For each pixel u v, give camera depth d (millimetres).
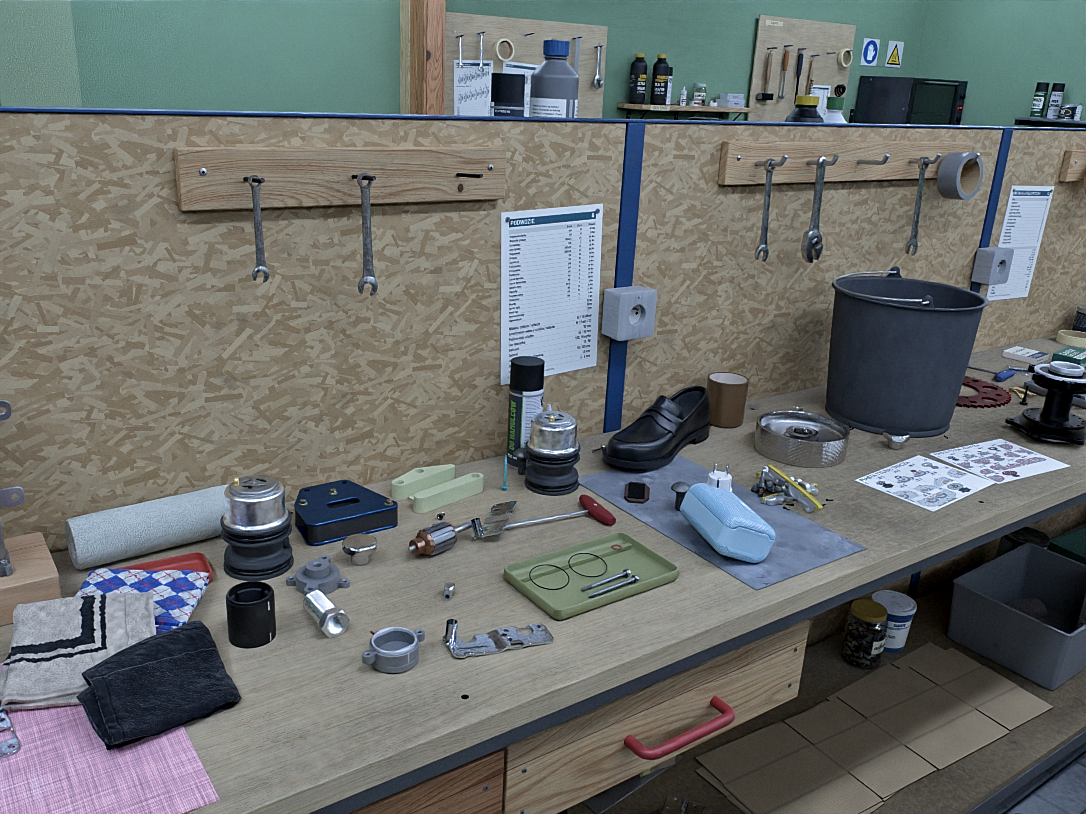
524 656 1092
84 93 3451
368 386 1474
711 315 1875
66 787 861
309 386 1416
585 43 4588
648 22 4804
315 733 949
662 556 1337
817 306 2060
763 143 1784
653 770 1946
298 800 876
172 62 3588
